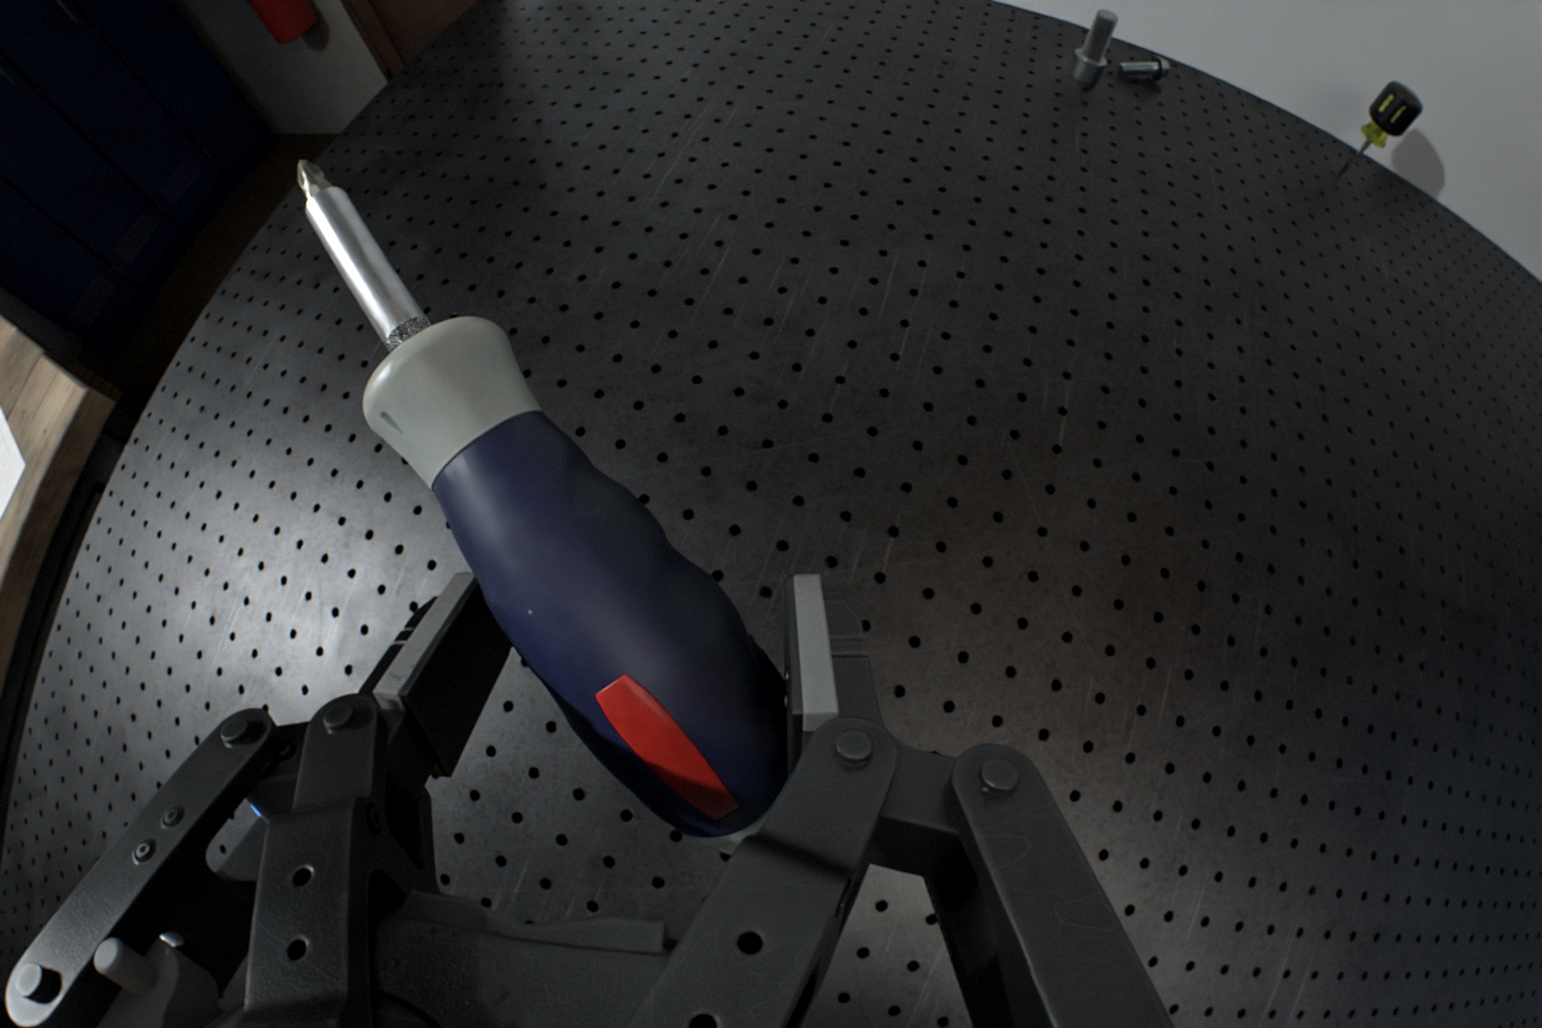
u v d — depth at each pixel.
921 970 0.217
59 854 0.231
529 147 0.400
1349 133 0.379
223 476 0.322
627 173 0.380
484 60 0.457
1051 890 0.052
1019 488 0.290
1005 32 0.433
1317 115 0.386
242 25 1.271
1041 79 0.406
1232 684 0.248
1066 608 0.269
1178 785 0.235
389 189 0.400
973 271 0.336
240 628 0.286
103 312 1.384
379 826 0.061
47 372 0.373
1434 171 0.345
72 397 0.354
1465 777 0.207
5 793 0.315
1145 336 0.318
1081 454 0.294
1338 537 0.268
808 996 0.059
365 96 1.552
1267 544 0.270
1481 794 0.200
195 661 0.280
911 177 0.366
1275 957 0.196
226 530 0.308
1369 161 0.383
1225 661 0.252
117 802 0.248
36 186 0.974
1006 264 0.338
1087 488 0.288
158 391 0.354
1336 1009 0.176
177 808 0.055
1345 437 0.288
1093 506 0.288
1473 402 0.290
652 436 0.310
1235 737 0.239
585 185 0.379
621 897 0.236
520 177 0.388
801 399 0.313
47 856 0.230
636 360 0.326
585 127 0.403
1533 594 0.235
